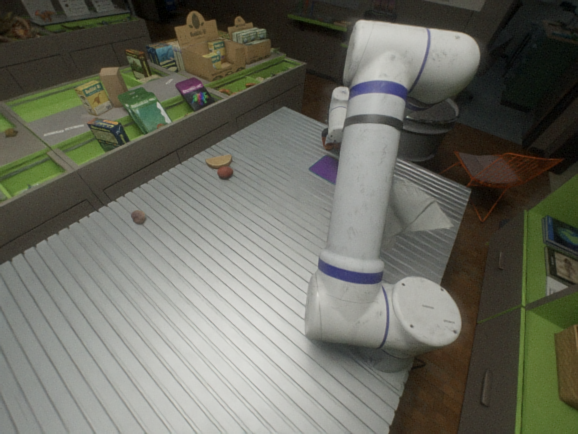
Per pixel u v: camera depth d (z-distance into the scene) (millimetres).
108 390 619
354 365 698
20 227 877
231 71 1591
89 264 840
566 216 1525
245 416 607
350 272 510
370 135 495
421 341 487
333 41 3585
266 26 4054
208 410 609
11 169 932
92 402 600
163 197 1067
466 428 1084
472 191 2404
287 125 1550
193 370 672
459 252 1904
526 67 3462
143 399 613
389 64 478
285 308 791
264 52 1810
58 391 609
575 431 862
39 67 1992
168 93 1372
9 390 601
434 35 473
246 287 832
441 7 2687
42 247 868
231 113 1498
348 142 527
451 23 2719
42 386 615
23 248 916
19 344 671
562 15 4911
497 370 1108
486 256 1897
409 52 475
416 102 600
